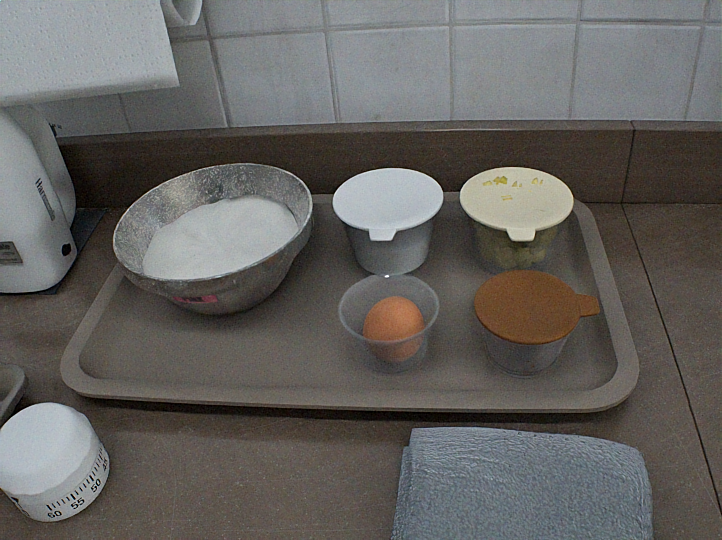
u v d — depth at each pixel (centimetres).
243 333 48.4
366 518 35.8
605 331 43.1
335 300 50.4
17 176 49.2
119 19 42.1
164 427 42.4
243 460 39.8
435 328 46.9
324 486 37.8
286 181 52.8
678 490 34.7
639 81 52.2
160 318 50.7
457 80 54.7
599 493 32.0
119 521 36.8
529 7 49.7
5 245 51.1
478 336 45.8
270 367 45.4
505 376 42.6
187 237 51.6
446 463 33.2
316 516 36.2
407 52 53.6
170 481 38.9
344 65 55.1
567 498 32.1
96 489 37.8
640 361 42.9
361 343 46.4
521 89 54.4
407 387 42.7
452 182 59.1
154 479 39.1
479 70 53.8
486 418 40.6
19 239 51.0
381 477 37.9
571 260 51.2
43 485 34.7
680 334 44.4
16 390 42.9
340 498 37.0
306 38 53.9
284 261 44.9
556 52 51.8
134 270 43.9
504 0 49.6
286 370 45.0
